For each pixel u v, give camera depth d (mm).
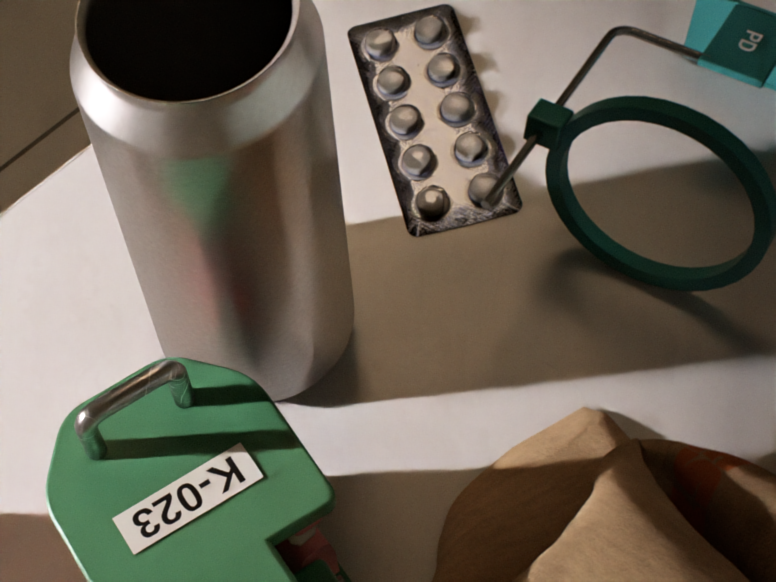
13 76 1765
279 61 402
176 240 445
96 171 594
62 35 1781
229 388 450
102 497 441
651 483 443
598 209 555
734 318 529
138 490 440
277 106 405
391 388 536
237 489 436
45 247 583
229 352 500
